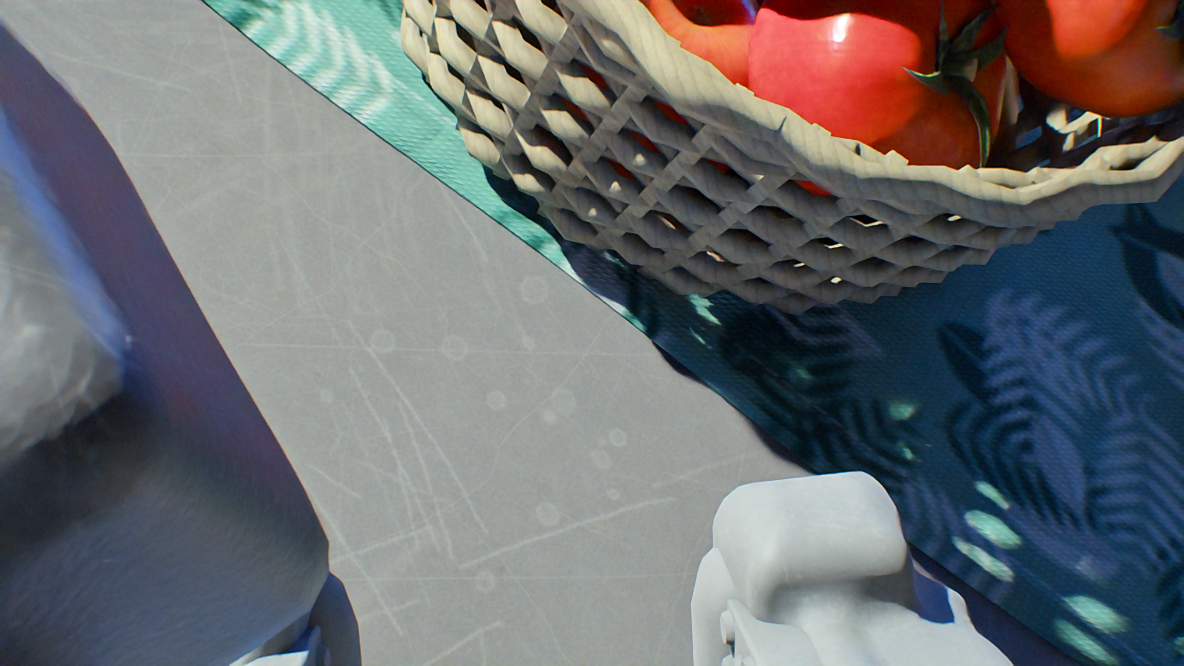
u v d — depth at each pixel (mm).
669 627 486
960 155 502
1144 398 585
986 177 477
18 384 72
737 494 222
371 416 482
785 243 499
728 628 217
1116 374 586
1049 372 576
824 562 214
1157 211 627
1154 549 558
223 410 83
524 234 526
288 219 500
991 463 550
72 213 78
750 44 511
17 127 78
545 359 510
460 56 506
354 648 222
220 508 80
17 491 72
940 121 496
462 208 523
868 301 540
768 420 527
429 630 461
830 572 214
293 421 473
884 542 215
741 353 535
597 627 478
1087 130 573
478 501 482
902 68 490
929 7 495
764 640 211
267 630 90
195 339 87
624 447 506
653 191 492
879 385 548
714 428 520
